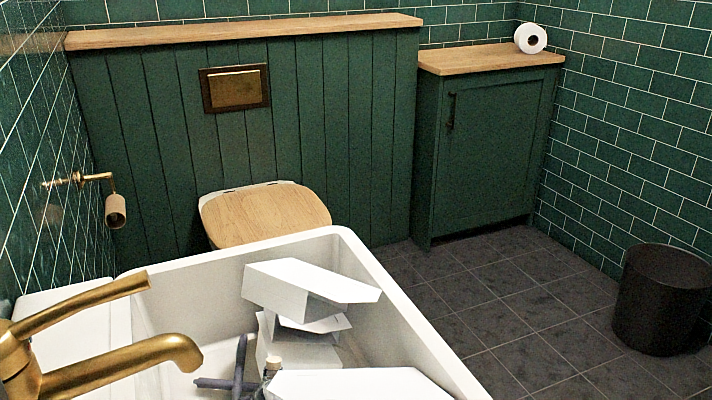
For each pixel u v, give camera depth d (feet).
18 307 1.805
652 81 5.538
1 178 1.996
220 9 5.627
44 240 2.484
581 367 5.186
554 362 5.247
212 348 2.193
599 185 6.465
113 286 1.130
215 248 4.672
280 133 5.868
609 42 5.947
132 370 1.212
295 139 5.979
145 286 1.148
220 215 5.015
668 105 5.420
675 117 5.372
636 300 5.202
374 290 1.886
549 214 7.403
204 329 2.167
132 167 5.335
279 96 5.677
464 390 1.473
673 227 5.625
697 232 5.380
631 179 6.011
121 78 4.937
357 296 1.784
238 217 4.970
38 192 2.555
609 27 5.910
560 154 6.986
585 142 6.546
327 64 5.754
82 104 4.890
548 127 7.024
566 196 7.027
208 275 2.092
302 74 5.681
